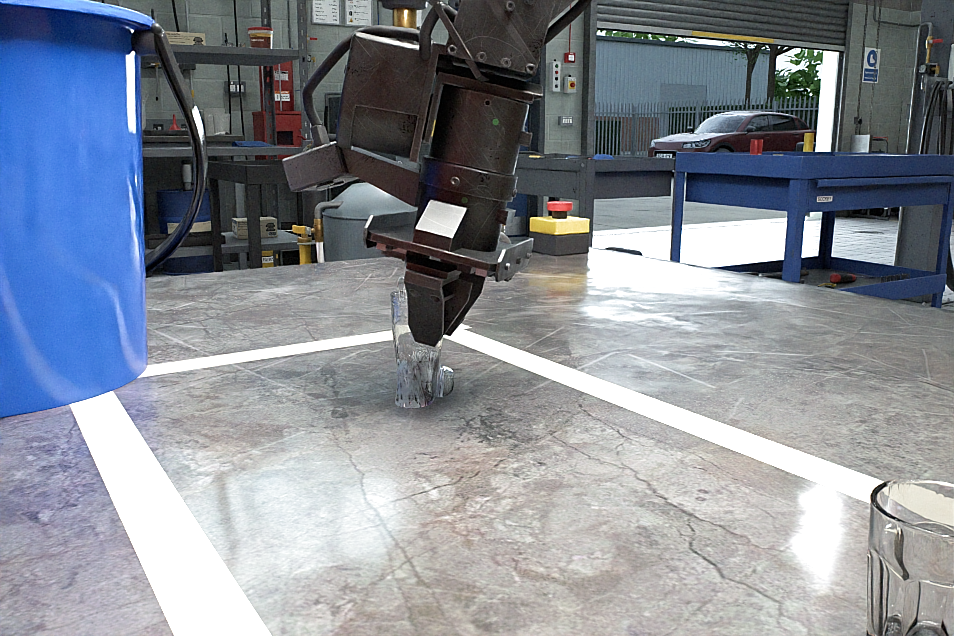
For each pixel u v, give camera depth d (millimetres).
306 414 543
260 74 5824
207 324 801
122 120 570
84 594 327
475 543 371
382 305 891
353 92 489
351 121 495
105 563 351
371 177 538
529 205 7662
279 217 3757
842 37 9138
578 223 1265
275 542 371
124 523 388
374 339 741
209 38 5839
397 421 530
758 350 705
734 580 339
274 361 670
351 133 502
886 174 2201
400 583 338
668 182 2910
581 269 1131
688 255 6594
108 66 547
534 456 472
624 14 7562
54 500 412
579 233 1272
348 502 413
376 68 486
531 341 736
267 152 3205
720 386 604
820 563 352
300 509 405
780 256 6556
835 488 427
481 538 376
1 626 304
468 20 477
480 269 492
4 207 504
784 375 631
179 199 5510
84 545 367
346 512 402
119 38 556
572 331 774
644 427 519
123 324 595
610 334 762
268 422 528
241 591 330
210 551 362
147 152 2982
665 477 443
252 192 2447
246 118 6085
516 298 929
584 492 425
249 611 316
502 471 451
